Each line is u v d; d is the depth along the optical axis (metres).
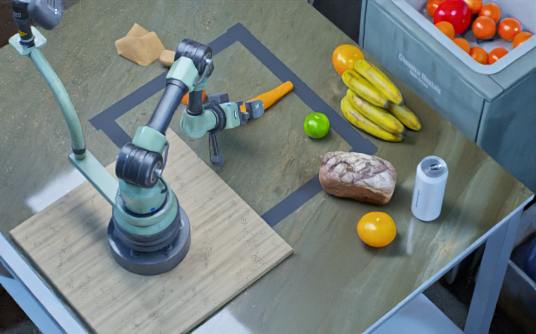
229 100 2.984
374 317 2.646
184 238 2.686
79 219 2.769
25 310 3.404
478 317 3.249
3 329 3.636
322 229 2.773
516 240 3.639
